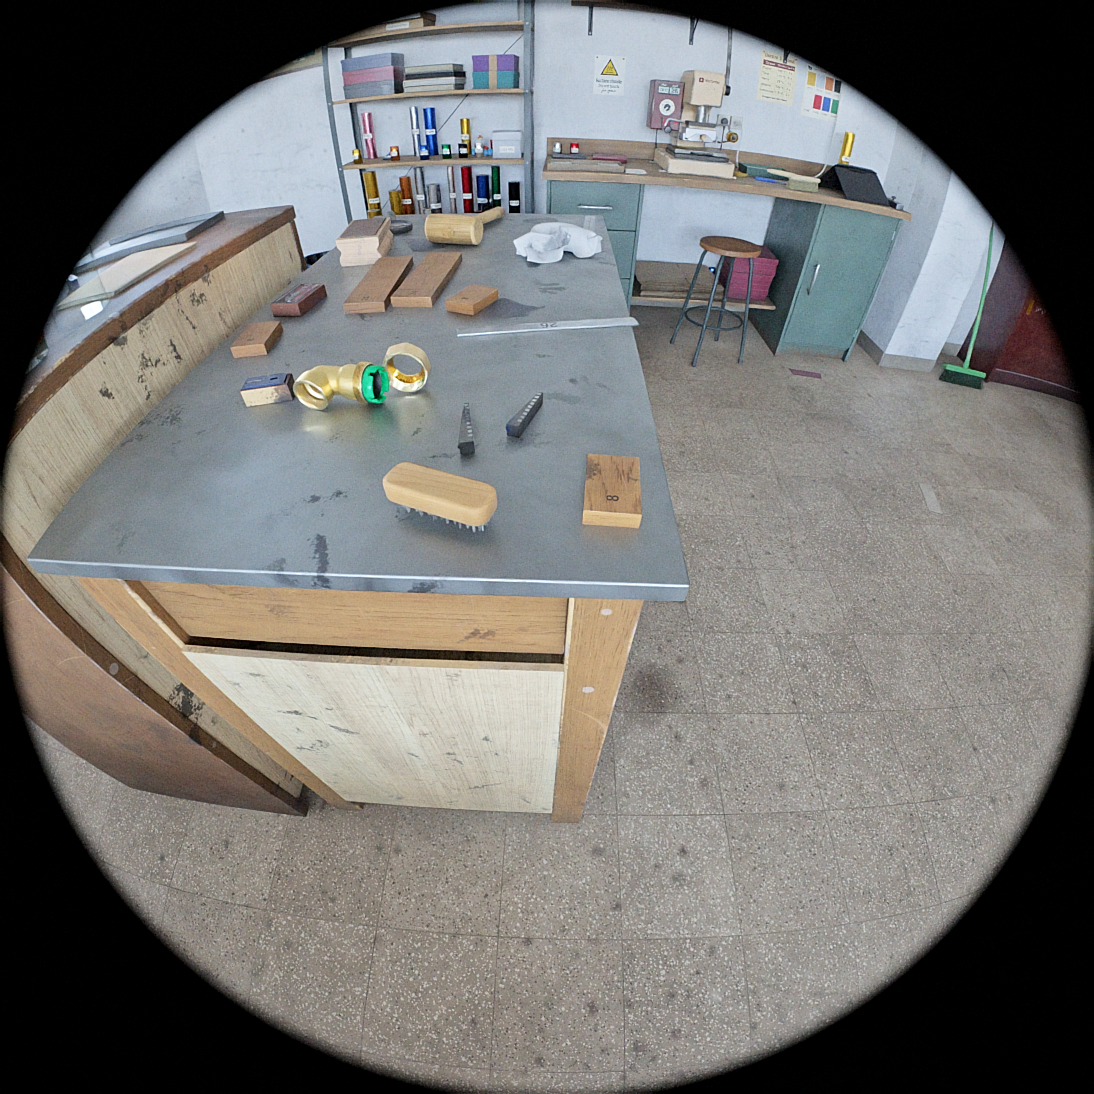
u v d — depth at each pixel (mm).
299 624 481
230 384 559
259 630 493
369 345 625
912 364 2599
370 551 377
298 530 391
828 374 2510
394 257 849
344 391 500
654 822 1042
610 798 1078
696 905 927
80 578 412
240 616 474
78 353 448
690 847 1006
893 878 938
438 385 553
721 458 1955
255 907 890
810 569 1557
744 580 1521
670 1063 724
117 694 562
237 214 842
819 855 985
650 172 2060
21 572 394
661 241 2773
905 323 2428
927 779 1087
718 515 1724
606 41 2009
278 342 638
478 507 364
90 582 416
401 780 810
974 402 2415
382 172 2506
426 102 2244
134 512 404
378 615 463
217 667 519
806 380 2447
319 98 2184
